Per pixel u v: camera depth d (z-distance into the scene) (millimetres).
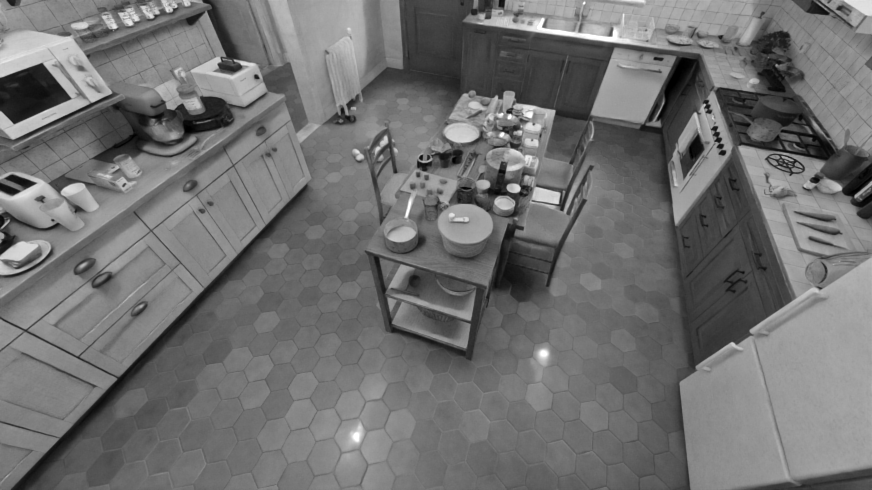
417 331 2188
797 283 1533
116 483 1741
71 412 1795
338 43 3728
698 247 2422
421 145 3768
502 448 1873
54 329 1633
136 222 1855
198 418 1944
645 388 2098
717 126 2580
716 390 1735
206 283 2389
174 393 2029
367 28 4396
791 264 1605
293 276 2594
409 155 3641
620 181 3417
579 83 3853
